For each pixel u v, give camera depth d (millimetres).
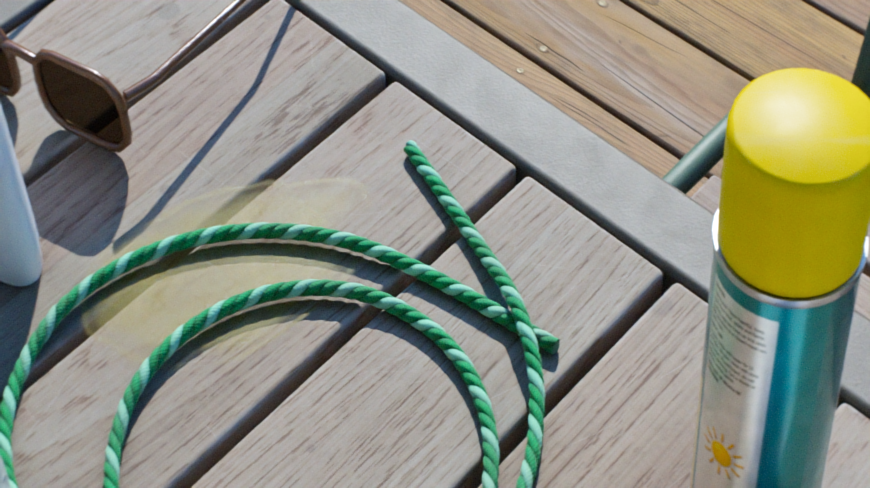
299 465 693
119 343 739
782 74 546
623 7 2014
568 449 691
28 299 758
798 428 592
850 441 686
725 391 592
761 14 1993
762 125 532
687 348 720
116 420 704
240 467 694
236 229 767
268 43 858
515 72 1954
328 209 783
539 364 707
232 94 835
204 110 829
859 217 532
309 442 700
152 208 790
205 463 703
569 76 1944
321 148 808
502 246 763
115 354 736
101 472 697
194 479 702
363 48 851
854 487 672
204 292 755
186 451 701
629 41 1976
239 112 827
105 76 849
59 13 882
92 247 776
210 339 738
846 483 673
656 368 714
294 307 747
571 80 1941
